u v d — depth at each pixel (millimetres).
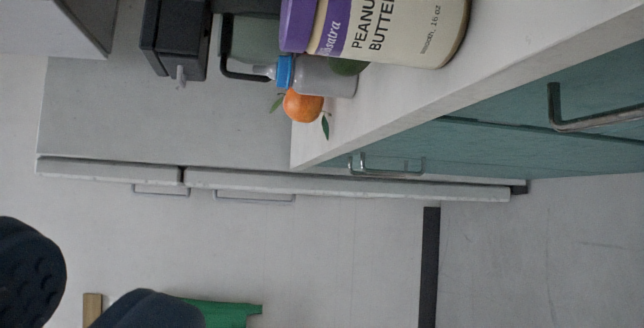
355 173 896
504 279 1606
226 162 1239
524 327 1452
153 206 1868
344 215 2080
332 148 662
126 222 1832
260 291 1952
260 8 995
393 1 250
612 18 155
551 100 300
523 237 1517
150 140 1191
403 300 2117
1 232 57
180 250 1881
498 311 1620
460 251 1964
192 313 54
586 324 1169
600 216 1165
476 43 259
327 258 2042
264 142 1271
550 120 300
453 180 1412
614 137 532
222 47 896
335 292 2037
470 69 265
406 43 269
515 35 218
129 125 1179
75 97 1146
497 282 1650
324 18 249
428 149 723
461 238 1965
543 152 682
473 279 1829
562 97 341
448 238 2091
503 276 1614
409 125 424
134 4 1207
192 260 1890
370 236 2103
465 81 270
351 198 2095
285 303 1975
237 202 1962
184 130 1217
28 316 61
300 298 1995
